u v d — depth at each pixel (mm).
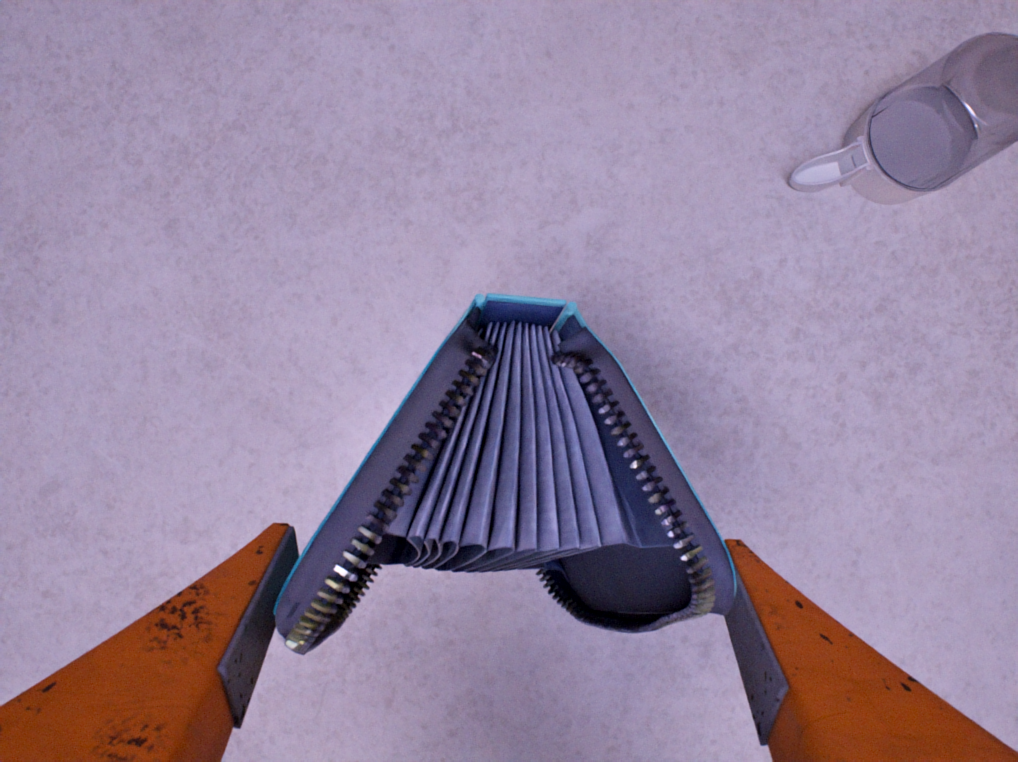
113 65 430
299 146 427
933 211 418
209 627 117
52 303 429
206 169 428
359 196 426
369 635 424
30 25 431
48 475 429
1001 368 417
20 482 429
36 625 428
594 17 423
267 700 425
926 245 418
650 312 422
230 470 426
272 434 426
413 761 423
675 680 420
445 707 423
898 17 419
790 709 110
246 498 426
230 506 426
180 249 428
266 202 427
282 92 427
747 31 421
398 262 425
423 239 425
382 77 426
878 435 418
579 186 423
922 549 417
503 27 425
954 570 417
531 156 424
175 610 121
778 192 420
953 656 416
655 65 422
